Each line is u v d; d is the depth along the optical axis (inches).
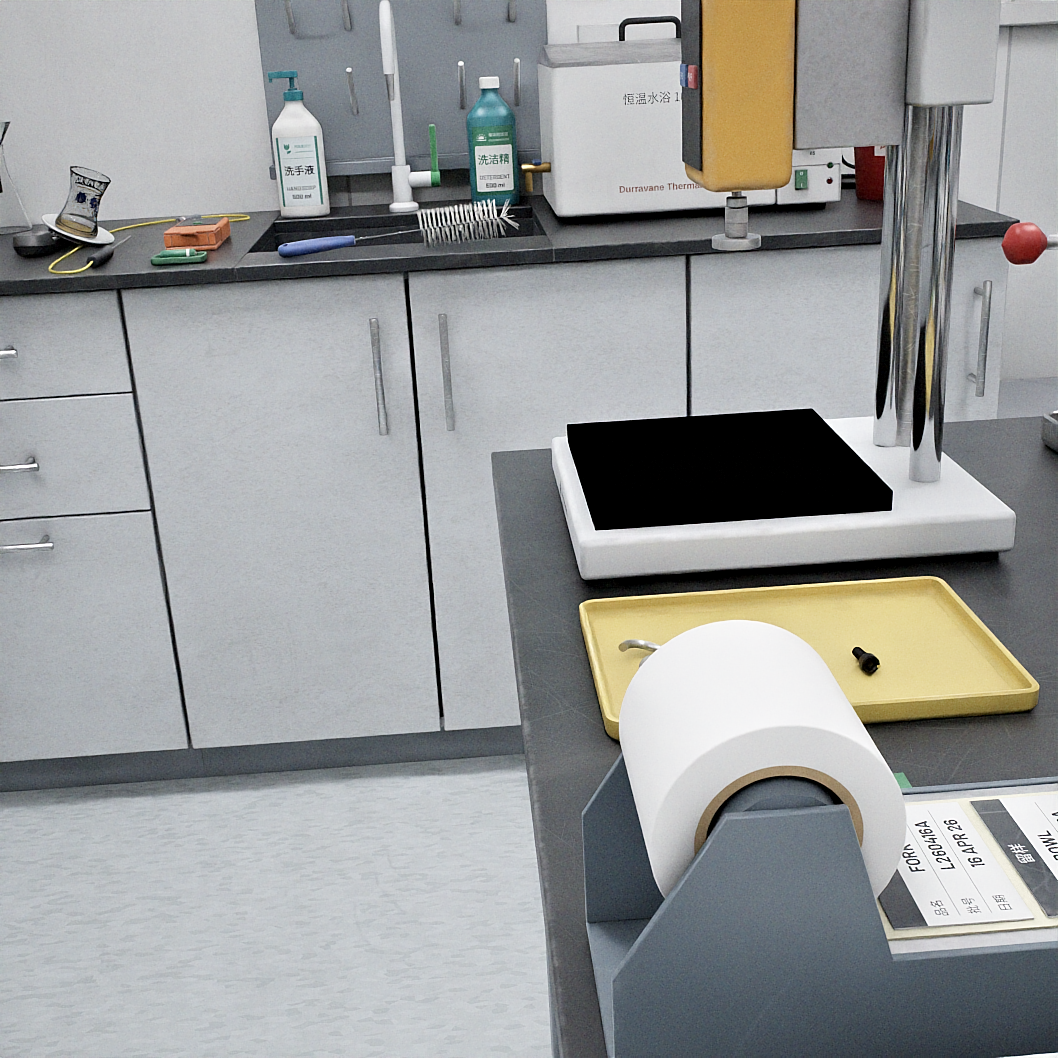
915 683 23.76
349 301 73.92
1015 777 20.94
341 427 76.42
